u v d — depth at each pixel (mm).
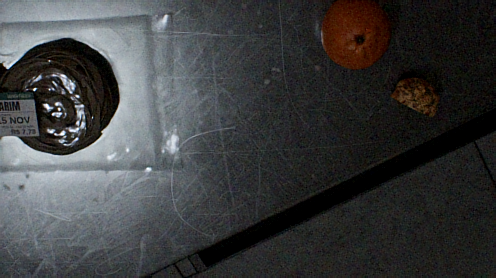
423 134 631
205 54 606
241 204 655
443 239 1453
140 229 665
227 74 612
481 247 1459
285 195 652
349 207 1429
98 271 680
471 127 714
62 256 675
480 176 1404
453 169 1399
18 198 654
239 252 738
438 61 608
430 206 1427
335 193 739
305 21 596
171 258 675
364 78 613
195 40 602
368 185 717
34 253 674
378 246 1459
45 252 673
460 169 1399
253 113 625
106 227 664
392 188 1414
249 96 619
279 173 644
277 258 1470
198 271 745
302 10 593
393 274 1482
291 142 634
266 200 654
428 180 1408
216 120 627
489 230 1446
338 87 616
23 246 671
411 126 628
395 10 593
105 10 593
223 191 651
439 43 602
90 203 655
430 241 1455
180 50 605
